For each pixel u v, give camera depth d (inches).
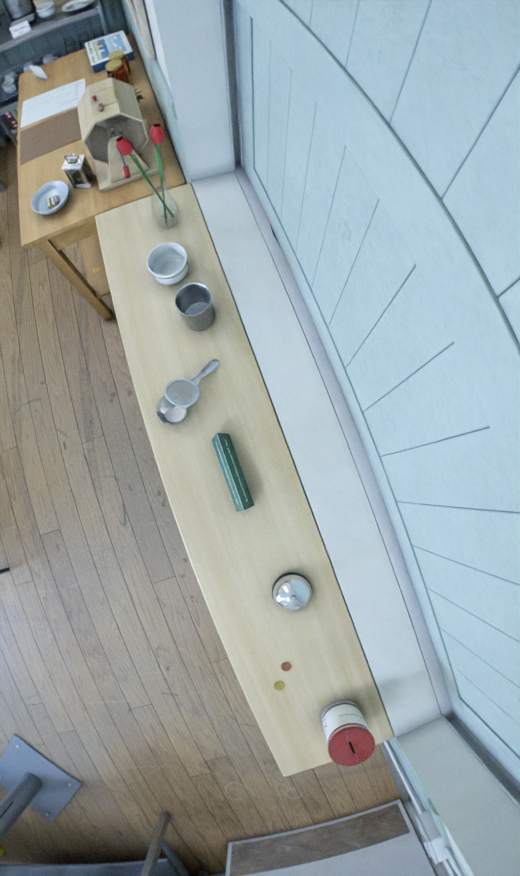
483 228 9.51
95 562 63.29
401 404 22.16
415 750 25.54
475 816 16.47
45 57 57.60
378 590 30.65
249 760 57.73
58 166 44.22
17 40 44.81
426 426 19.86
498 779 19.42
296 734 28.18
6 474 65.13
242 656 29.35
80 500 65.04
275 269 35.16
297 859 46.49
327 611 30.26
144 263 34.92
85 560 63.26
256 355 33.67
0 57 56.97
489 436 14.38
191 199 36.36
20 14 45.10
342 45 11.08
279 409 32.94
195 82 25.17
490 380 11.70
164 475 31.70
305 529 31.37
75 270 54.15
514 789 17.82
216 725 58.89
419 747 25.72
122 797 54.69
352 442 32.71
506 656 17.20
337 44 11.31
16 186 76.43
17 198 75.76
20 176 43.91
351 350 27.50
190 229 35.70
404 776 30.02
